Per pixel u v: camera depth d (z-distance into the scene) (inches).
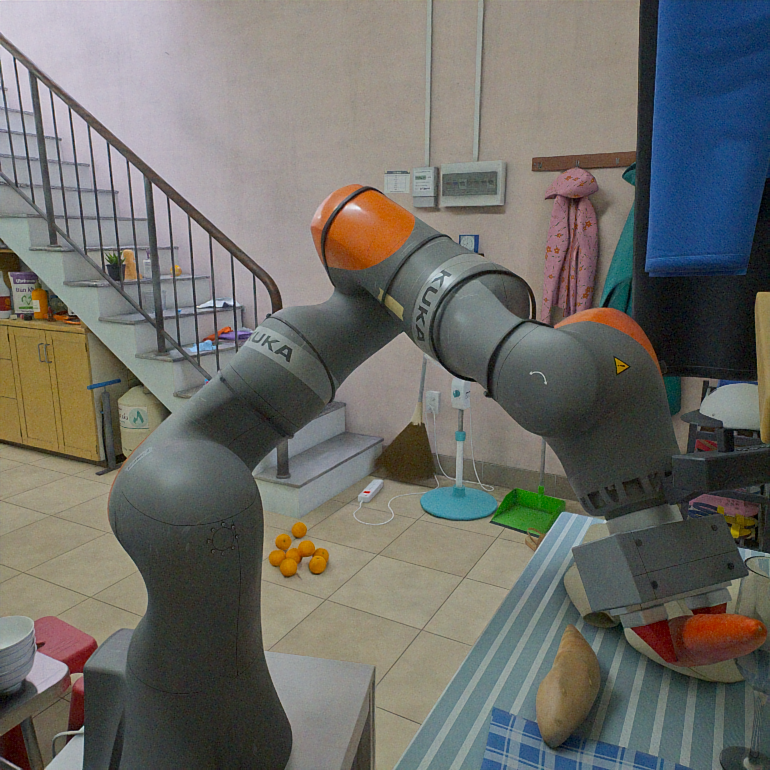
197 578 28.66
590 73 116.17
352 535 117.18
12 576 103.96
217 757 31.67
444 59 127.97
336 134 142.37
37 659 55.21
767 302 21.24
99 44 169.76
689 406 119.06
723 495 88.89
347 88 139.00
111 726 33.52
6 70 188.52
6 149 169.07
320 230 33.02
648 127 37.01
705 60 30.74
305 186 148.72
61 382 149.98
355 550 111.66
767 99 29.50
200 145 160.75
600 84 115.74
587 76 116.48
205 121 158.58
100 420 148.34
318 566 102.87
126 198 176.22
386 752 68.72
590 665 29.25
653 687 30.82
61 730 72.16
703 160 30.84
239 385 31.95
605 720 28.73
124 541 29.86
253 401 31.94
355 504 130.56
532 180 124.40
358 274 31.96
